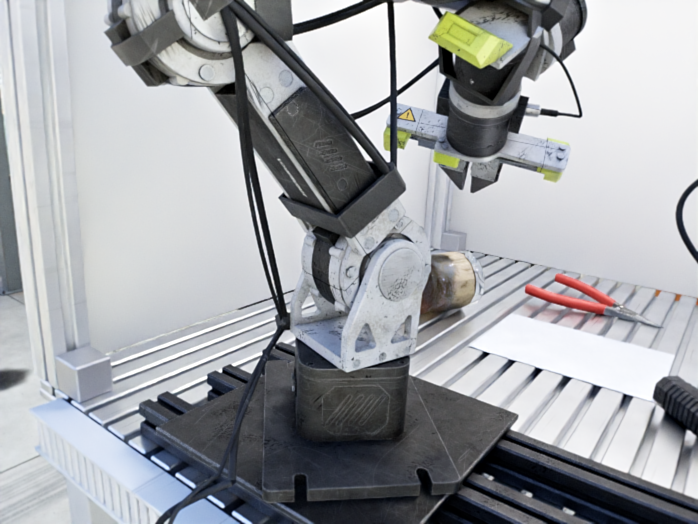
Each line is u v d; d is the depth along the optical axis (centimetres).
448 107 45.9
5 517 143.7
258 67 28.8
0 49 45.7
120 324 60.8
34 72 44.7
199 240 67.5
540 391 56.5
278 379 47.1
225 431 40.8
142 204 60.0
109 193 56.6
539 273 100.3
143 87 57.2
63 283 51.4
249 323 70.4
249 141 30.4
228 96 31.4
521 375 59.8
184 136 62.6
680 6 82.8
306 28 36.8
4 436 178.5
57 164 48.2
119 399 51.9
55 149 47.9
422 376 60.5
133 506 40.1
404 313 38.1
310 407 37.9
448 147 48.4
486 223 109.5
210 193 67.4
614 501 37.0
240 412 37.8
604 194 95.1
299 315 41.8
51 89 46.4
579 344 68.6
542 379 59.1
